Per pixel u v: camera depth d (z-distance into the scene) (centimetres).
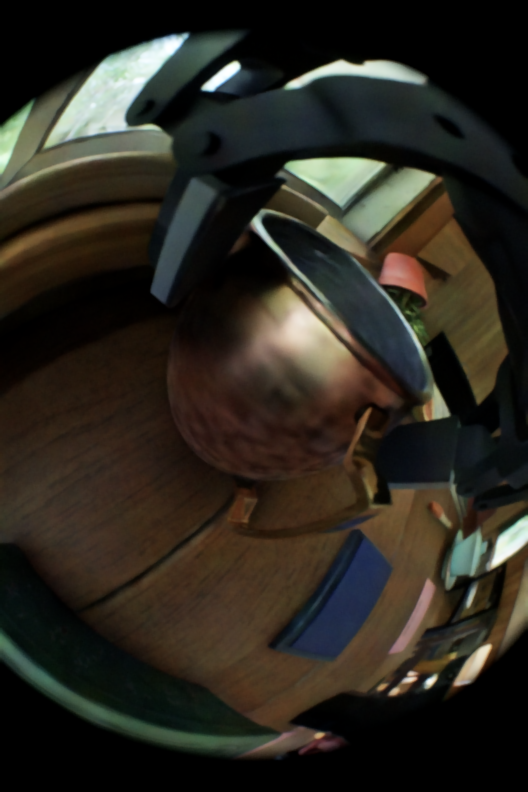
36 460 7.1
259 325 5.1
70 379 9.9
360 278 10.1
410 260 31.7
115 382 11.2
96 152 6.6
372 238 47.4
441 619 89.0
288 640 7.0
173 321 15.1
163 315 14.9
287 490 13.3
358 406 5.2
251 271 5.1
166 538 8.9
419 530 18.2
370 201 41.0
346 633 7.9
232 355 5.7
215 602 8.1
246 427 6.5
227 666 5.2
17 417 7.2
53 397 8.9
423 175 22.5
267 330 5.1
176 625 6.4
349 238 31.2
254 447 6.9
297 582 10.4
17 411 7.3
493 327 98.4
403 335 9.2
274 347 5.1
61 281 5.2
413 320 34.5
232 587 8.9
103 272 6.6
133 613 5.8
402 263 32.4
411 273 31.8
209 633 6.7
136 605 6.2
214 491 11.3
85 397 10.0
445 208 22.6
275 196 10.0
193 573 8.6
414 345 8.5
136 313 13.9
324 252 9.8
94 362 11.0
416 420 28.6
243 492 9.4
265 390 5.6
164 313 15.0
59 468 7.8
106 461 9.3
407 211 36.0
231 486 11.8
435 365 103.7
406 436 7.0
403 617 10.9
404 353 9.2
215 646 6.2
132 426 10.7
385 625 9.9
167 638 5.6
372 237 47.2
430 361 106.4
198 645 5.9
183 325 7.4
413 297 34.3
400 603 12.0
